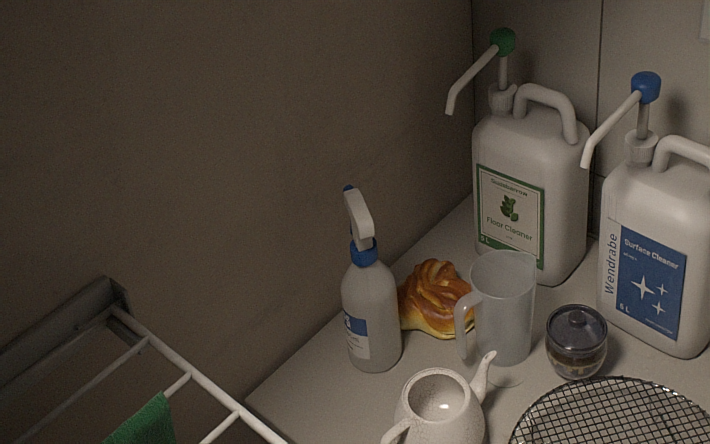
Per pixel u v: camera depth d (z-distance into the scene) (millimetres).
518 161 1405
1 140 986
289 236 1384
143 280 1194
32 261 1060
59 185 1057
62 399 1154
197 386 1332
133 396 1243
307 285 1452
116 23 1048
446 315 1421
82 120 1053
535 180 1400
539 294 1488
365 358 1385
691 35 1284
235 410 984
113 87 1071
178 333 1271
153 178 1156
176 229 1210
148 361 1244
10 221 1023
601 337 1309
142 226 1166
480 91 1622
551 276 1480
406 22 1439
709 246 1242
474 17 1556
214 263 1282
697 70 1301
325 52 1322
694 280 1269
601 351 1308
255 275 1353
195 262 1254
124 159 1114
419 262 1582
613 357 1371
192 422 1347
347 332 1386
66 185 1063
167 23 1101
